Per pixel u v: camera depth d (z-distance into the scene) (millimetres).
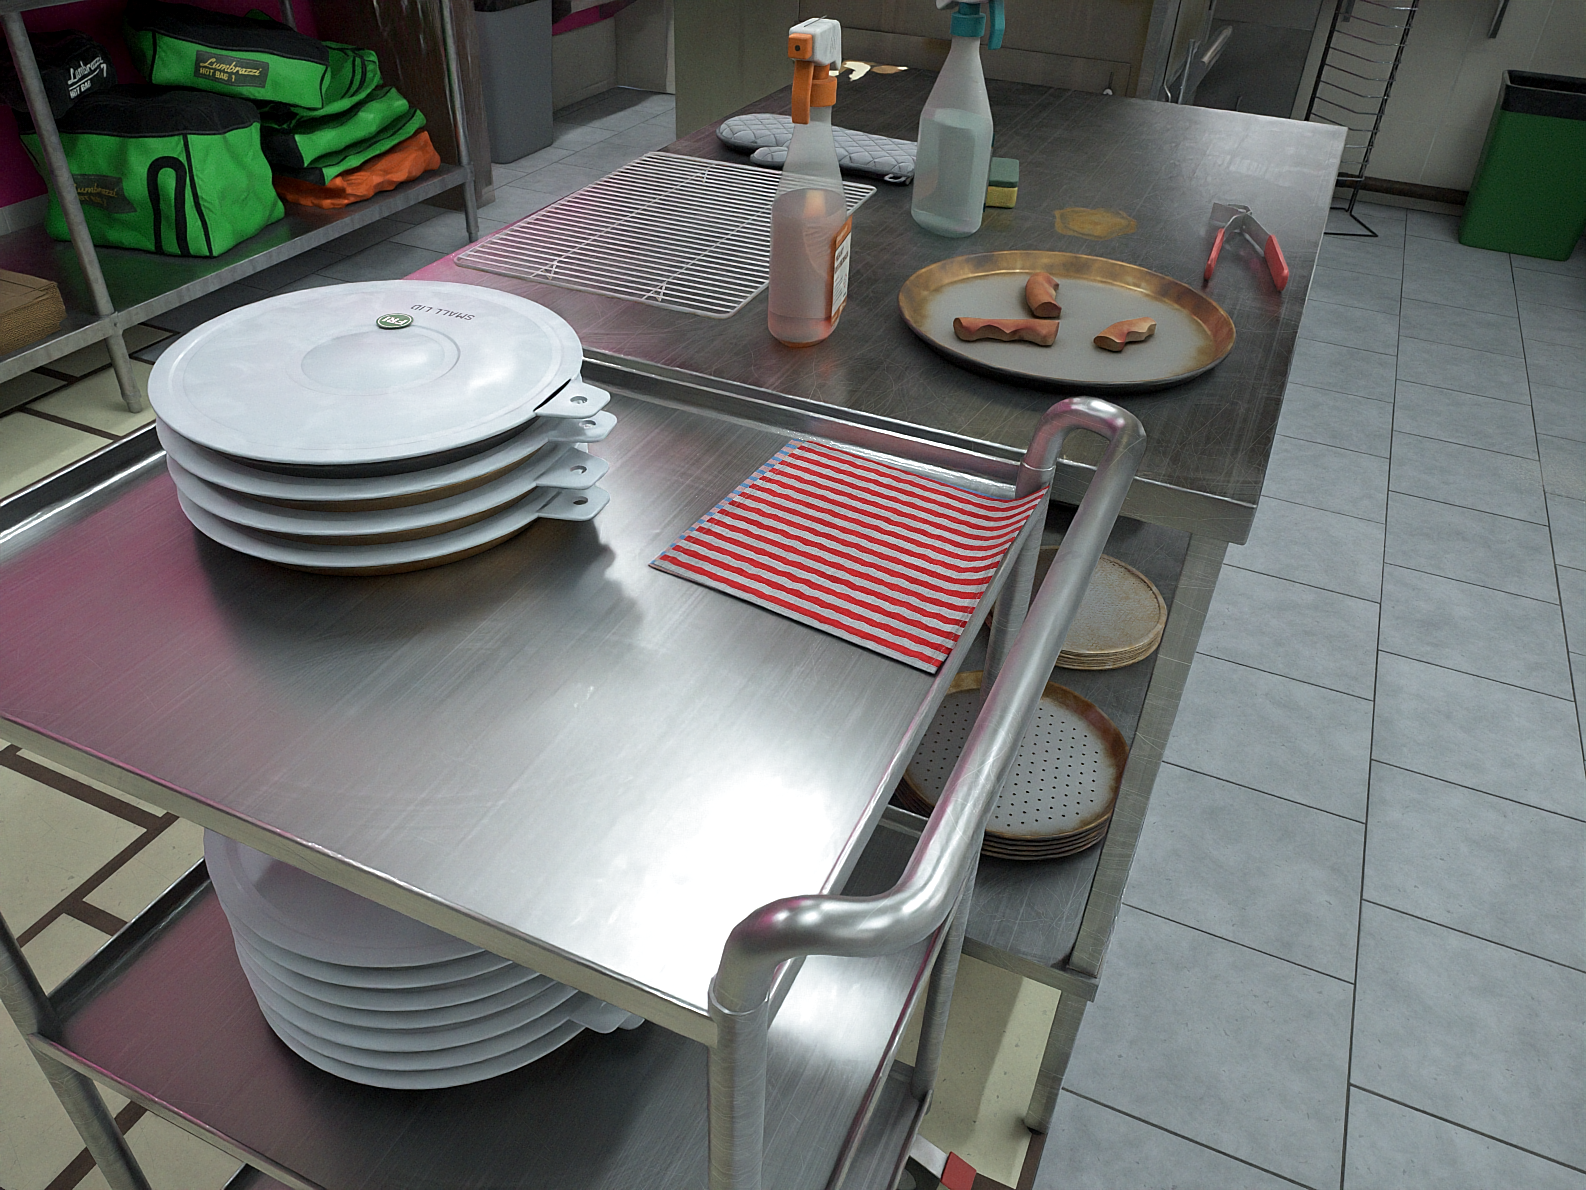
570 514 762
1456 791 1914
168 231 2872
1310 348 3320
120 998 918
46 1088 1418
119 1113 1397
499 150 4381
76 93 2693
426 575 741
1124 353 1072
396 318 825
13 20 2274
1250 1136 1425
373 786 594
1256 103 4247
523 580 741
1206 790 1895
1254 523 2556
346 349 784
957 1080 1470
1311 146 1665
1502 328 3488
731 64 3163
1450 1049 1530
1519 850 1815
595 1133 844
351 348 785
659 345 1052
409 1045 817
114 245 2935
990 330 1081
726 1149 521
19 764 1848
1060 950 1247
